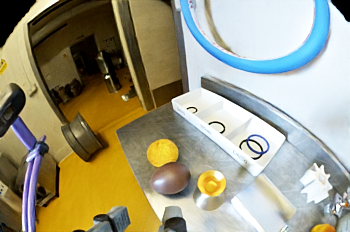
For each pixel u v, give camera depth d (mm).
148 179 271
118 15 805
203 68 506
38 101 805
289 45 174
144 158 309
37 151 138
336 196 118
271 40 207
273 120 304
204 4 258
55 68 2816
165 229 60
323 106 181
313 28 61
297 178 219
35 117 862
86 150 1166
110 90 2647
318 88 172
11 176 481
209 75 504
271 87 305
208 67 478
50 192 962
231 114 377
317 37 68
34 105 778
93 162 1360
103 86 3364
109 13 2694
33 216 86
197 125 344
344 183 130
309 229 137
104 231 58
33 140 137
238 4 185
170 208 86
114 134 1643
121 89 2763
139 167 293
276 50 217
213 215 209
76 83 3532
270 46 223
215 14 269
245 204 189
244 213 182
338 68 85
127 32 969
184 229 64
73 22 1844
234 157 275
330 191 165
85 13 1741
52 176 1075
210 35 356
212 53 294
